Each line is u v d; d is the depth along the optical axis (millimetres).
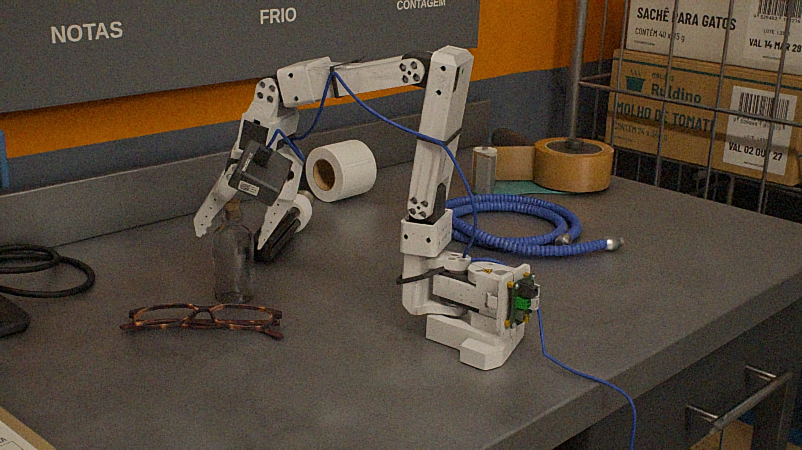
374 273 1037
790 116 1435
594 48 1760
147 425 737
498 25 1554
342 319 926
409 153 1454
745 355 1067
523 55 1619
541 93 1681
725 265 1091
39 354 840
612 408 851
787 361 1165
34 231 1060
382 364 842
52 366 820
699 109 1535
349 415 760
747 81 1470
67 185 1073
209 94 1198
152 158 1164
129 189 1130
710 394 1026
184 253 1075
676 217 1247
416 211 845
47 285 981
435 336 884
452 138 832
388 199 1281
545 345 886
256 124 865
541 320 850
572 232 1137
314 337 887
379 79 820
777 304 1064
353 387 802
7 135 1031
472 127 1543
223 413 757
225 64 1172
